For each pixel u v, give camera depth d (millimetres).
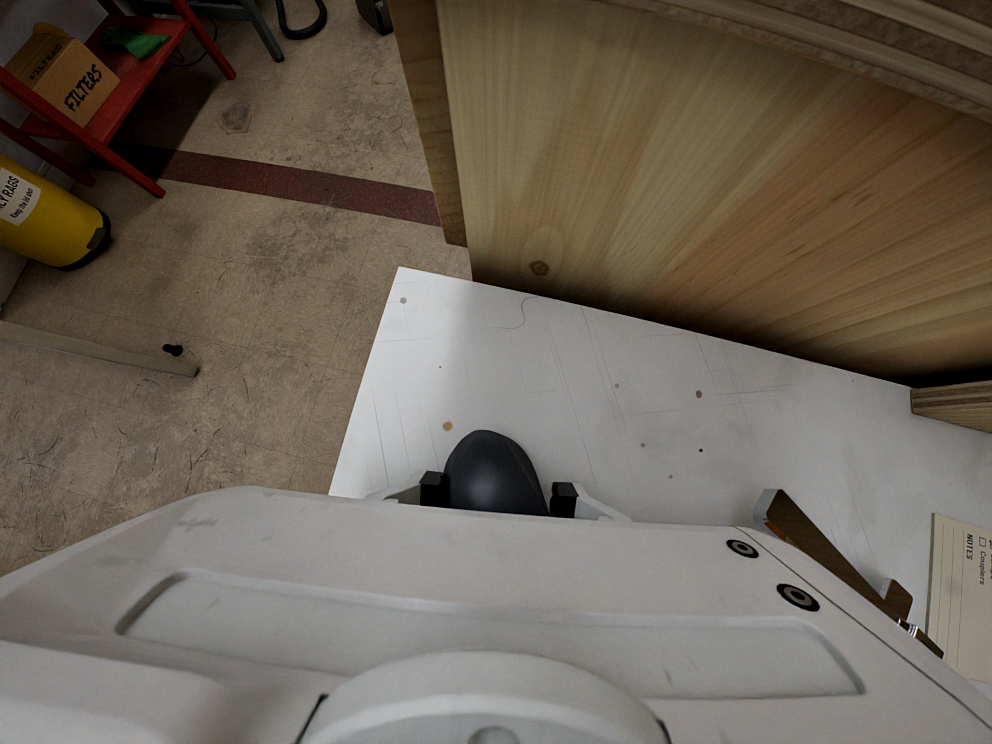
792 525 121
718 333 200
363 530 77
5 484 815
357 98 1162
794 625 57
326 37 1237
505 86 83
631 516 156
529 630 55
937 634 145
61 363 900
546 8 64
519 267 178
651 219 119
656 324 178
